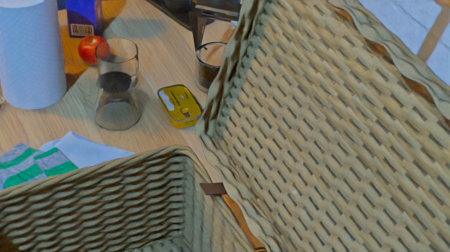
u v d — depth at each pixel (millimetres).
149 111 1426
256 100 975
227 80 1014
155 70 1524
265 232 934
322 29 858
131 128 1386
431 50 1076
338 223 831
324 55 852
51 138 1355
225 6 1416
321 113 859
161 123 1401
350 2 806
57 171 1249
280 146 929
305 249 881
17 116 1396
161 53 1570
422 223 728
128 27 1636
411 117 737
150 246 1170
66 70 1509
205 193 968
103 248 1127
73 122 1391
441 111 669
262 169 956
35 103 1405
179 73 1520
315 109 865
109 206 1071
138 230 1135
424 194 724
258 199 970
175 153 1057
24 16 1276
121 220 1108
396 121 758
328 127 848
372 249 783
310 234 876
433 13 1051
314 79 869
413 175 733
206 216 1043
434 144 714
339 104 831
